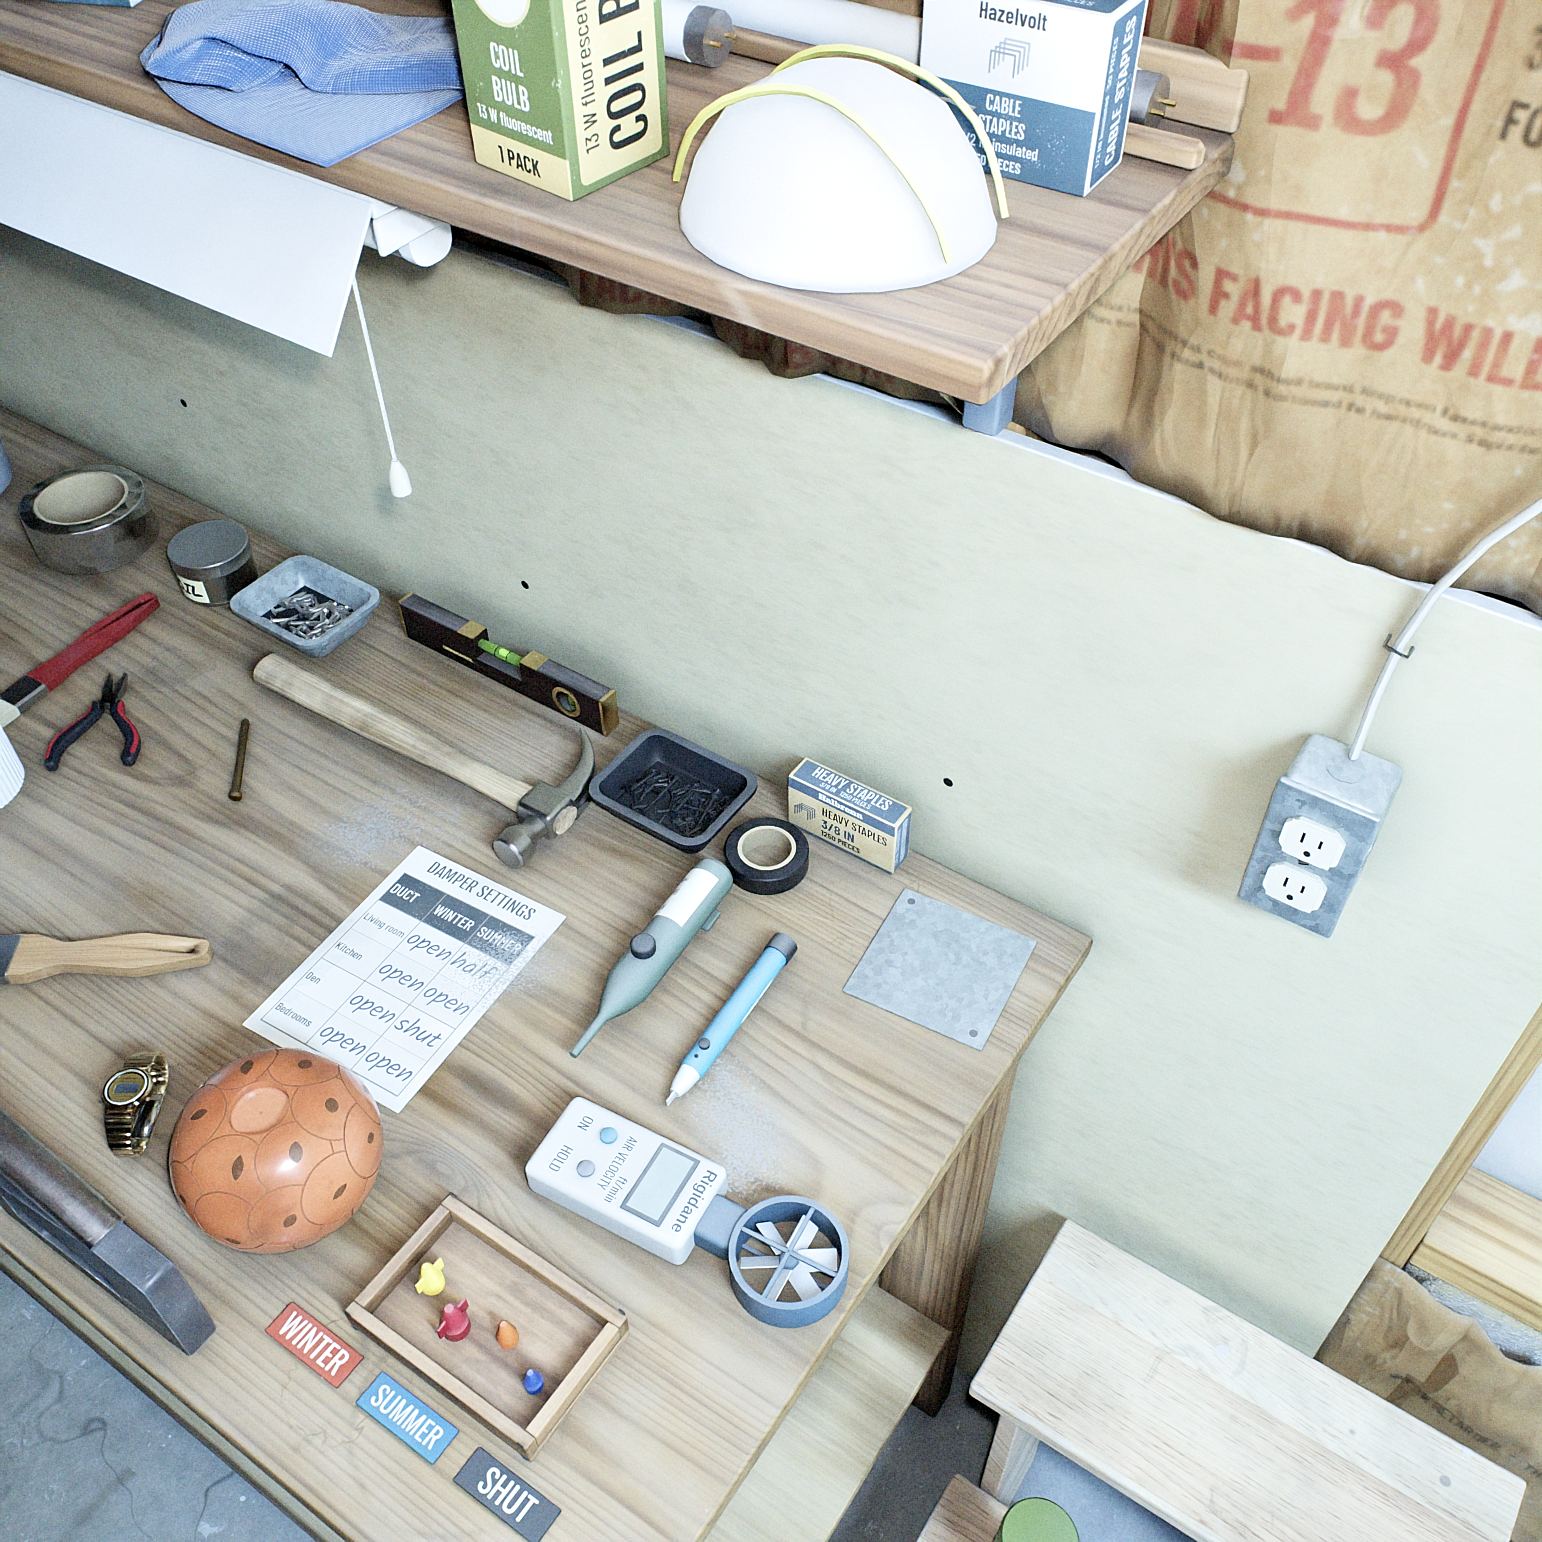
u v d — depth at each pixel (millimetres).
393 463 807
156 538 1403
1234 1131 1122
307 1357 856
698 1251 902
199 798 1168
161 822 1150
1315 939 948
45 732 1221
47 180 749
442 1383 825
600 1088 982
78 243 741
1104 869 1023
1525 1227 1104
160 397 1373
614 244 583
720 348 929
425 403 1142
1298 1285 1200
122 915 1086
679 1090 968
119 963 1041
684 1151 916
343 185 653
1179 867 979
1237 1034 1050
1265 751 877
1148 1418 1182
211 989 1040
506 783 1145
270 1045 1007
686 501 1037
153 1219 919
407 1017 1021
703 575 1077
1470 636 753
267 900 1095
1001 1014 1021
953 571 932
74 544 1339
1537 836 804
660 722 1228
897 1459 1639
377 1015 1022
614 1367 853
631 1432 827
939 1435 1657
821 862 1118
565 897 1095
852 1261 897
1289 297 679
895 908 1084
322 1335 865
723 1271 893
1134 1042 1126
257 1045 1007
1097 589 874
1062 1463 1635
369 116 663
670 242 580
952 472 883
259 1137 851
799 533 991
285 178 678
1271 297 682
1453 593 748
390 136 651
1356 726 828
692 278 569
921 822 1109
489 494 1168
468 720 1228
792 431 937
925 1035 1009
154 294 1270
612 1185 900
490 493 1166
